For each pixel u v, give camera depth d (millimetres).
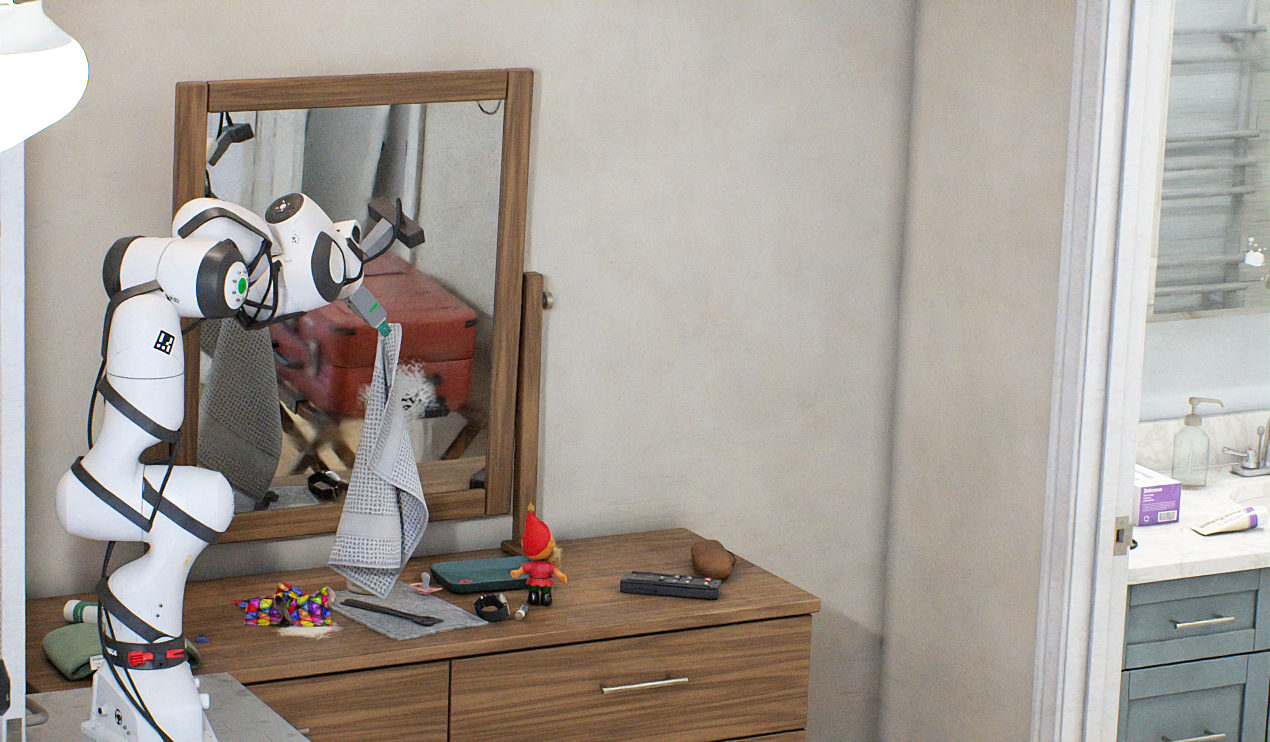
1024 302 6404
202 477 5219
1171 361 7104
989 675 6596
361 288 5737
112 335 5167
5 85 2586
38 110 2617
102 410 6050
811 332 6688
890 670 6896
